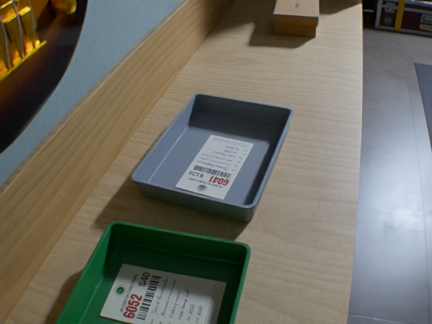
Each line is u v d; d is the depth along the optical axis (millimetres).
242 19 1148
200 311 463
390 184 1240
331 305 463
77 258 535
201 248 515
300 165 657
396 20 2107
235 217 568
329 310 458
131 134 741
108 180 653
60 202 557
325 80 861
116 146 693
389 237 1082
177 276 502
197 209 589
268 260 520
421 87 1673
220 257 516
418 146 1374
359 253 1050
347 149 681
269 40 1028
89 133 605
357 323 894
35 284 502
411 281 966
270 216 578
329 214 573
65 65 381
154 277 502
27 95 331
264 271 507
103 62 633
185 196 575
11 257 466
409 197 1191
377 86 1694
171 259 524
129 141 730
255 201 548
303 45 998
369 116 1526
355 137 705
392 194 1206
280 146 662
